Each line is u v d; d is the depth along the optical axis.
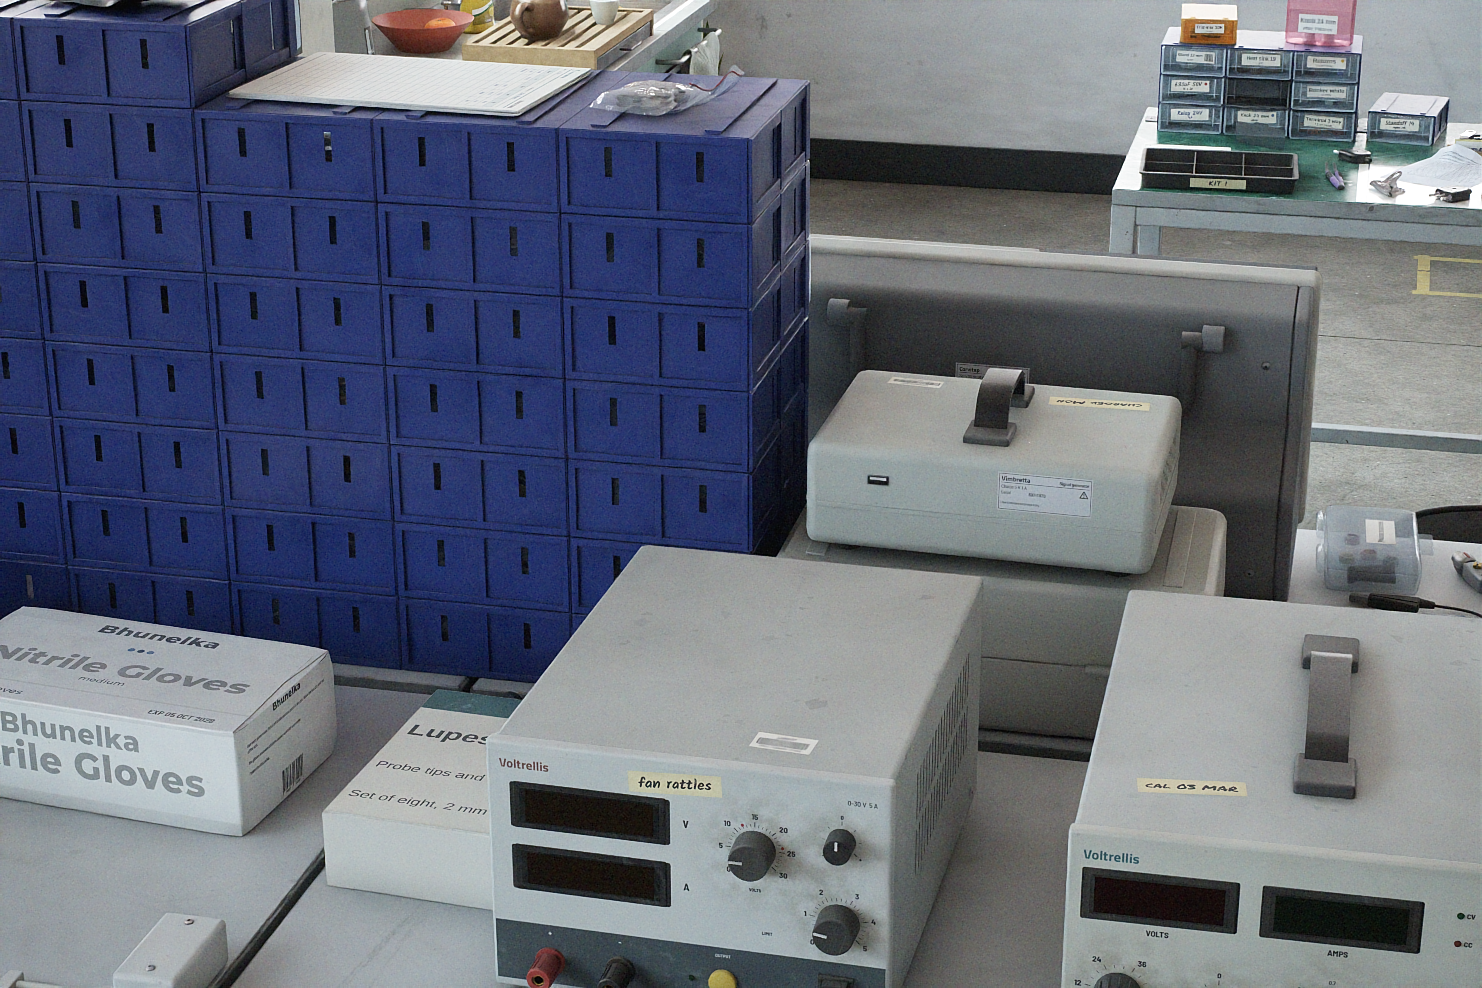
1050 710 1.592
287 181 1.593
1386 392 5.709
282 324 1.630
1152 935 1.190
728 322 1.560
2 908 1.404
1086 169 7.270
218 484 1.678
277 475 1.668
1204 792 1.215
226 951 1.346
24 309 1.669
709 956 1.278
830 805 1.232
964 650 1.409
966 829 1.484
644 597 1.430
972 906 1.404
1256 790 1.217
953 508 1.567
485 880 1.395
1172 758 1.248
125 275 1.641
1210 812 1.198
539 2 4.772
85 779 1.496
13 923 1.389
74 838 1.476
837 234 6.911
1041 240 6.852
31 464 1.708
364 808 1.412
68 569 1.729
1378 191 4.306
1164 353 1.744
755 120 1.557
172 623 1.726
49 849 1.465
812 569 1.466
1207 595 1.435
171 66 1.586
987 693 1.597
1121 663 1.349
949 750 1.389
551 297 1.580
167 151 1.606
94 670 1.530
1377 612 1.408
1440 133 4.672
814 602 1.423
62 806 1.509
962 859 1.452
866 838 1.233
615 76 1.673
